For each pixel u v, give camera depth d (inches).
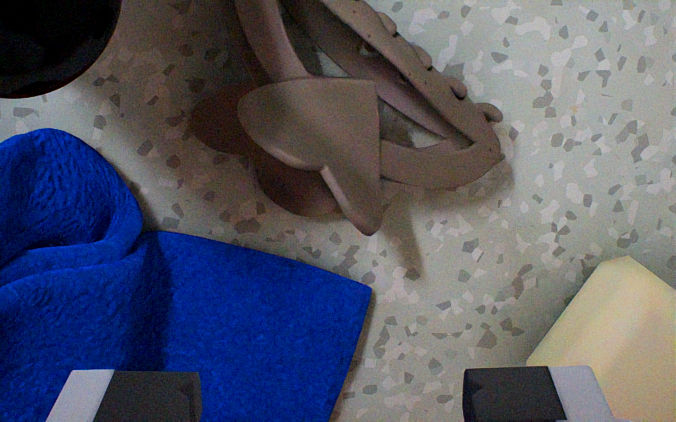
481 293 16.20
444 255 15.89
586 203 16.20
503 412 5.21
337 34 14.46
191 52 14.22
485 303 16.26
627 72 15.78
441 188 14.37
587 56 15.56
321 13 14.26
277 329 15.34
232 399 15.50
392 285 15.82
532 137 15.70
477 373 5.61
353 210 12.88
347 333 15.54
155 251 14.47
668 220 16.63
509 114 15.52
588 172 16.07
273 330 15.33
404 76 13.49
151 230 14.75
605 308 15.60
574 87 15.64
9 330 13.01
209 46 14.26
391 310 15.93
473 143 15.03
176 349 15.08
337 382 15.71
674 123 16.19
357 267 15.61
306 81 13.25
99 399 5.35
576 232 16.30
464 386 5.72
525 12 15.16
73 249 13.31
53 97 13.96
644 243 16.64
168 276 14.71
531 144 15.73
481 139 14.37
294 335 15.41
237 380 15.43
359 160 13.61
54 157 13.29
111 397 5.37
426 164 14.14
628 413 15.86
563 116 15.73
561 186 16.03
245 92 13.86
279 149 12.49
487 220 15.89
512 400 5.32
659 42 15.77
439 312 16.12
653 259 16.75
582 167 16.03
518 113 15.55
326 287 15.34
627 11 15.51
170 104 14.35
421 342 16.19
